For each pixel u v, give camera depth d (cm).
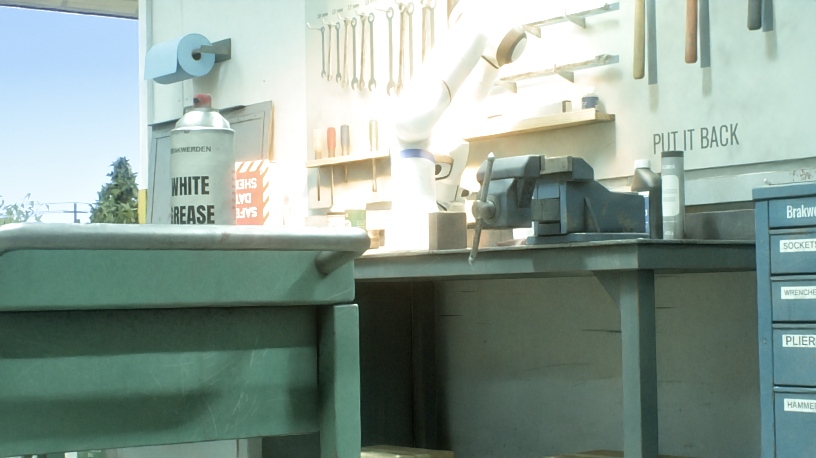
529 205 310.6
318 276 148.3
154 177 615.2
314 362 151.2
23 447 133.1
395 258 364.3
